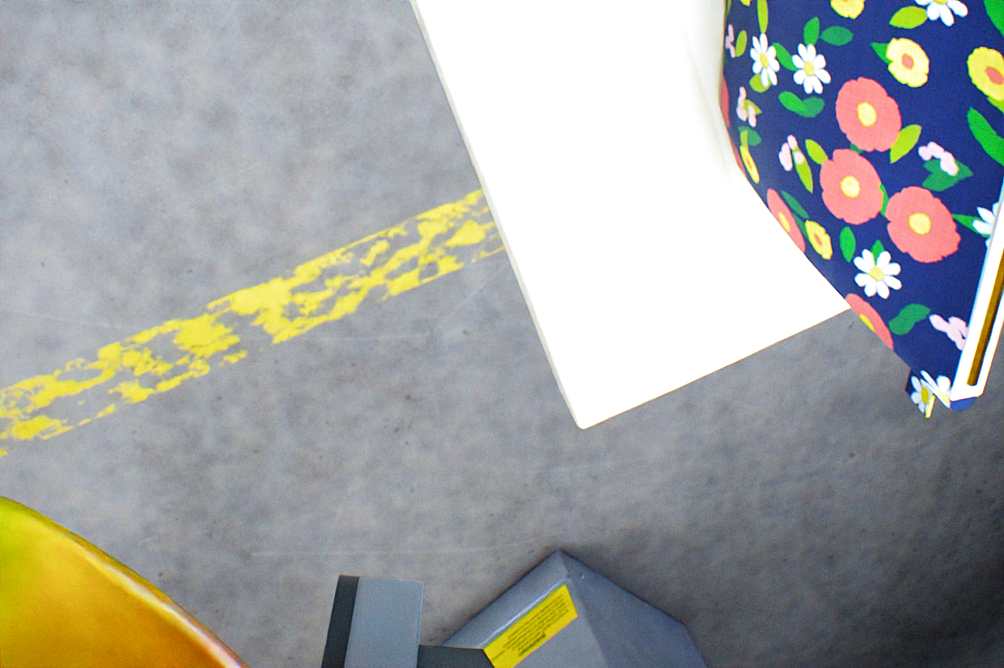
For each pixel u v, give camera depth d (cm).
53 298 135.2
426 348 149.1
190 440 148.0
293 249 139.0
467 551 166.4
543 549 169.4
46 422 142.4
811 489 176.5
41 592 8.9
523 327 150.8
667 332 50.5
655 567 176.5
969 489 186.3
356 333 145.9
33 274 133.4
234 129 130.9
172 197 132.9
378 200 138.5
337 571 163.1
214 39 125.9
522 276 47.8
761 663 194.5
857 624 196.0
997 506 190.5
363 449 154.2
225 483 152.1
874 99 37.1
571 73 44.1
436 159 137.7
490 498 162.7
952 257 36.1
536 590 167.7
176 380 143.5
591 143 45.6
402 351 148.5
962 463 182.7
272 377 146.3
